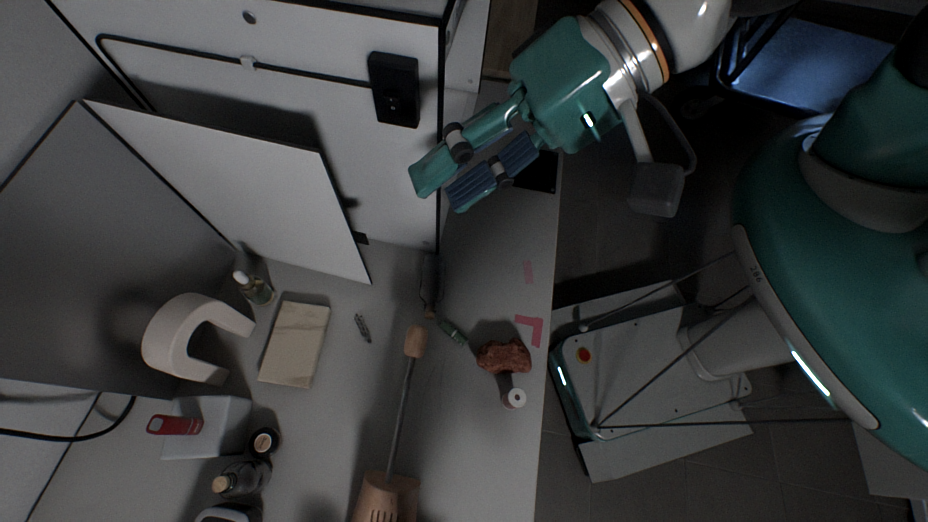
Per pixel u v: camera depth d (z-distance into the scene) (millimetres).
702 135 1832
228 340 572
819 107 1528
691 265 1515
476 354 555
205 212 524
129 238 426
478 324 598
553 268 646
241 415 500
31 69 397
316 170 359
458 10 346
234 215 507
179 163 416
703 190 1684
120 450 503
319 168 355
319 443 515
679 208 1636
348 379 554
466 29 700
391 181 491
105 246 399
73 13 358
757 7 204
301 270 627
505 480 504
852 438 1250
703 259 1529
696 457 1207
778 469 1201
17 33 380
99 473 491
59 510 472
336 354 569
